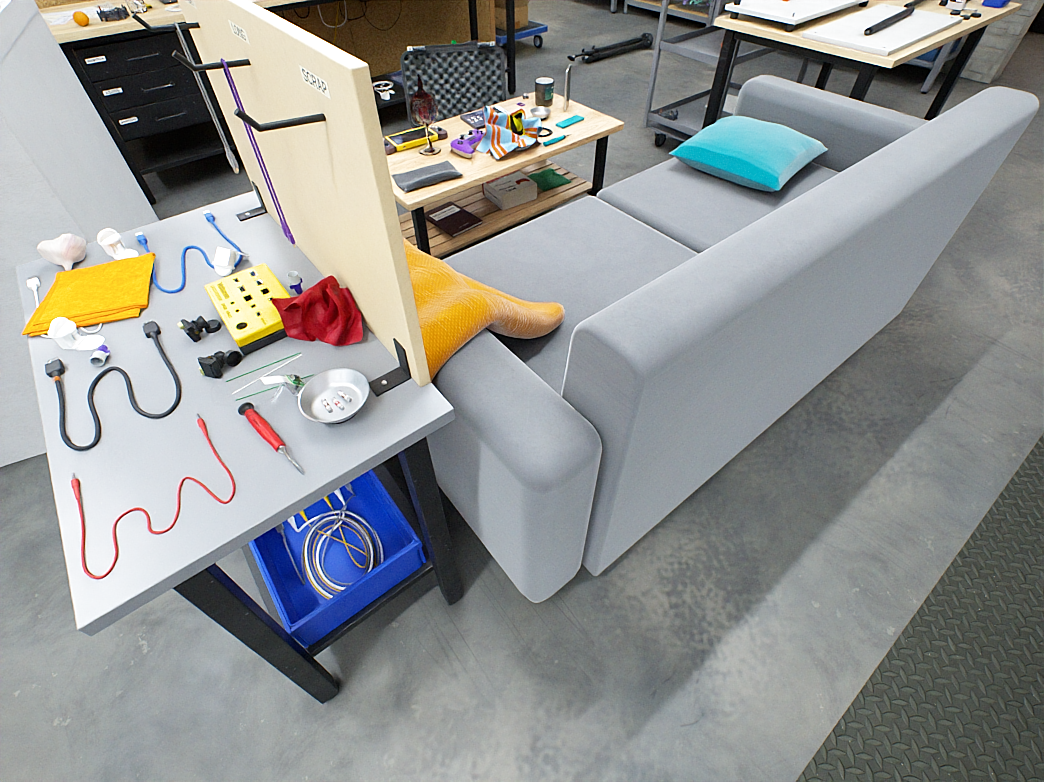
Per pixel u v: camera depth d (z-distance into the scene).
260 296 0.842
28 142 1.127
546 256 1.436
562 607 1.235
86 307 0.871
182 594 0.646
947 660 1.142
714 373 0.883
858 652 1.157
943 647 1.160
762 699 1.099
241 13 0.617
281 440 0.687
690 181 1.714
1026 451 1.509
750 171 1.596
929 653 1.152
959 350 1.796
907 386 1.688
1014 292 2.005
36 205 1.165
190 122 2.508
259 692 1.126
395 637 1.197
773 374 1.154
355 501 1.247
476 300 0.972
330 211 0.701
